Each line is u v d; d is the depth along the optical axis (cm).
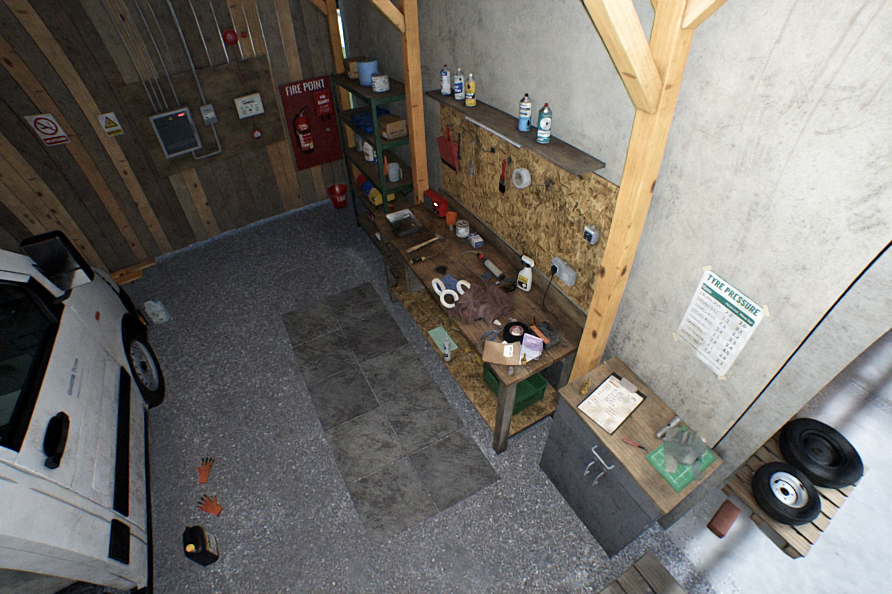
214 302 404.8
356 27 390.3
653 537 232.8
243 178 465.7
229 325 380.2
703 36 120.1
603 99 169.7
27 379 167.9
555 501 256.2
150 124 375.9
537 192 236.2
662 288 181.0
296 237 485.2
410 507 256.1
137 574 179.5
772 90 108.7
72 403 182.5
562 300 252.8
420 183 347.7
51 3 296.9
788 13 98.9
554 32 177.0
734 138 125.0
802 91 102.3
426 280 280.4
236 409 311.5
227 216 482.6
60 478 155.9
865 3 87.7
